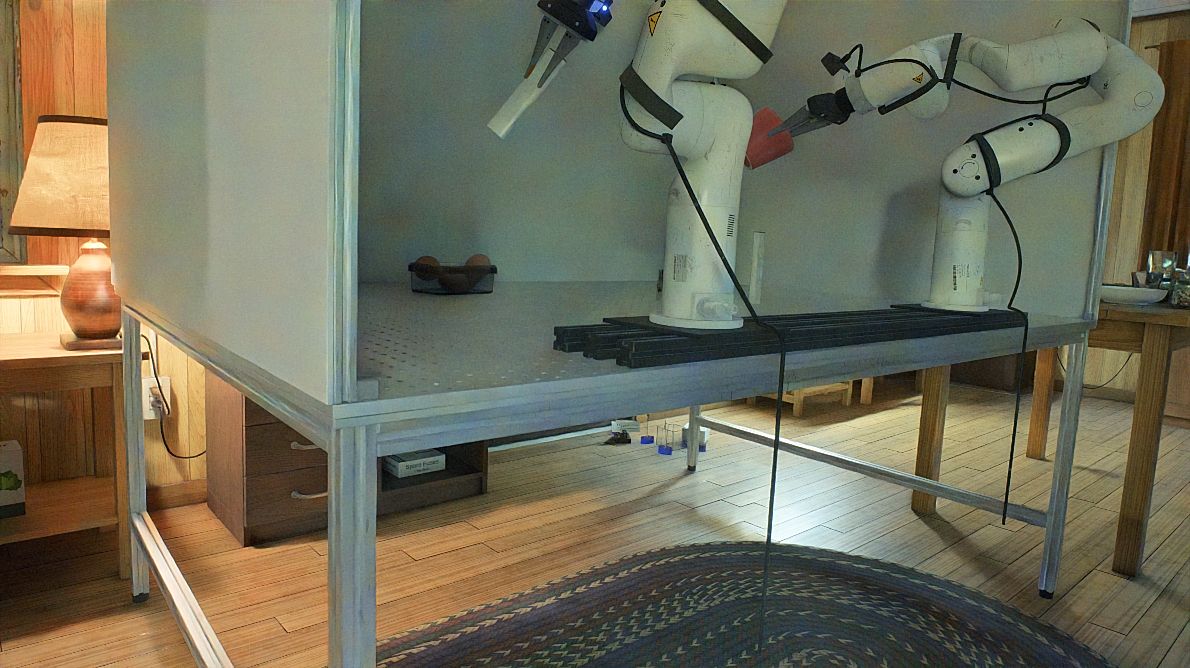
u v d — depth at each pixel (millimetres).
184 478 2255
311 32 600
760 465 2946
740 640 1622
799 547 2139
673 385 880
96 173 1629
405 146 1992
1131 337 2029
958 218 1438
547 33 1274
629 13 2428
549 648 1560
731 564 2008
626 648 1571
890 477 2215
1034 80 1295
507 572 1918
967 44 1340
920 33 2124
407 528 2170
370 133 1927
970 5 2013
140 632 1549
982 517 2462
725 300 959
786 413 3883
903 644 1629
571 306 1550
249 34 734
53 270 1915
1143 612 1828
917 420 3847
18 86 1879
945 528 2351
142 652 1477
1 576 1752
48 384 1637
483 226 2175
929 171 2122
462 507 2357
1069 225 1851
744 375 948
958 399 4451
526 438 3117
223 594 1729
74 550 1912
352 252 603
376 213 1963
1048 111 1876
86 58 1968
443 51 2029
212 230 878
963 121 2042
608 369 829
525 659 1514
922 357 1285
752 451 3143
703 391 926
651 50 868
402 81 1965
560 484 2619
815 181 2414
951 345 1313
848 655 1579
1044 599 1882
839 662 1551
